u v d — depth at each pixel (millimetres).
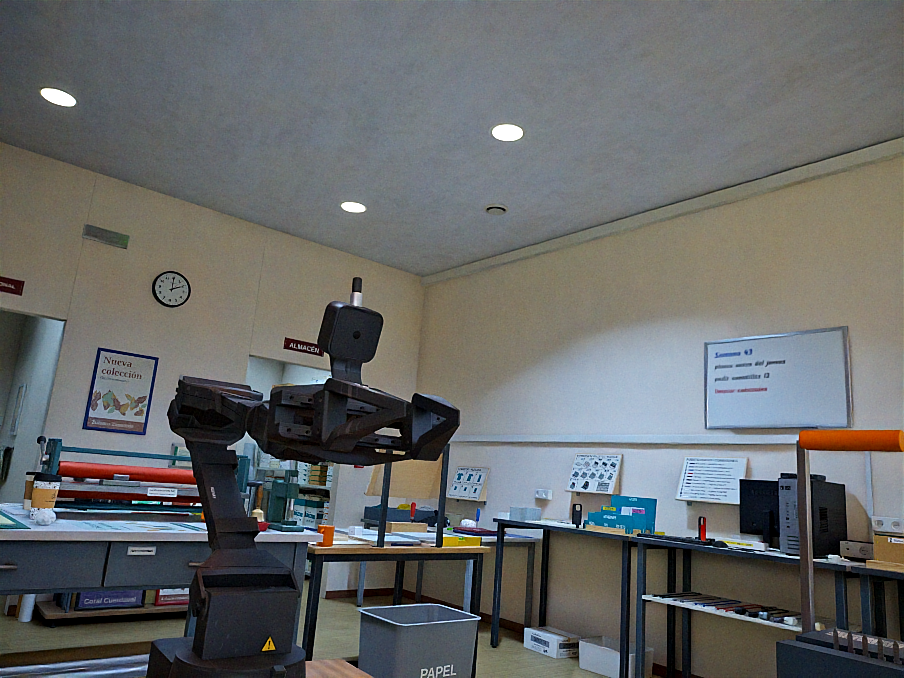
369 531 3933
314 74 3728
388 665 2435
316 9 3202
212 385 835
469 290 6699
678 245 4934
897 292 3772
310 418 577
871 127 3805
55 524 2199
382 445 541
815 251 4164
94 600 4585
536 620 5259
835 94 3531
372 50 3477
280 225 6094
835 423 3875
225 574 669
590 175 4653
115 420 5150
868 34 3071
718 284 4626
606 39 3248
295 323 6241
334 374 573
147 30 3462
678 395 4694
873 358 3799
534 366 5811
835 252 4071
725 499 4180
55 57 3766
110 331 5202
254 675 601
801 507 856
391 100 3924
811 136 3946
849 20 2994
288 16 3267
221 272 5832
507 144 4322
